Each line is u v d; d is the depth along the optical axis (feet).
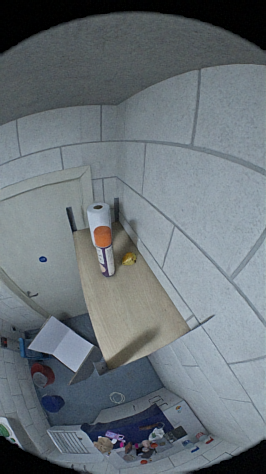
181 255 1.332
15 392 1.564
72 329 5.781
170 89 0.647
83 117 1.516
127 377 4.267
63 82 0.518
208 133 0.629
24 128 1.161
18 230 2.494
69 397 3.048
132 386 3.929
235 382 0.690
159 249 1.728
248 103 0.281
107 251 1.613
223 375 0.877
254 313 0.632
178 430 1.100
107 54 0.251
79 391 3.418
